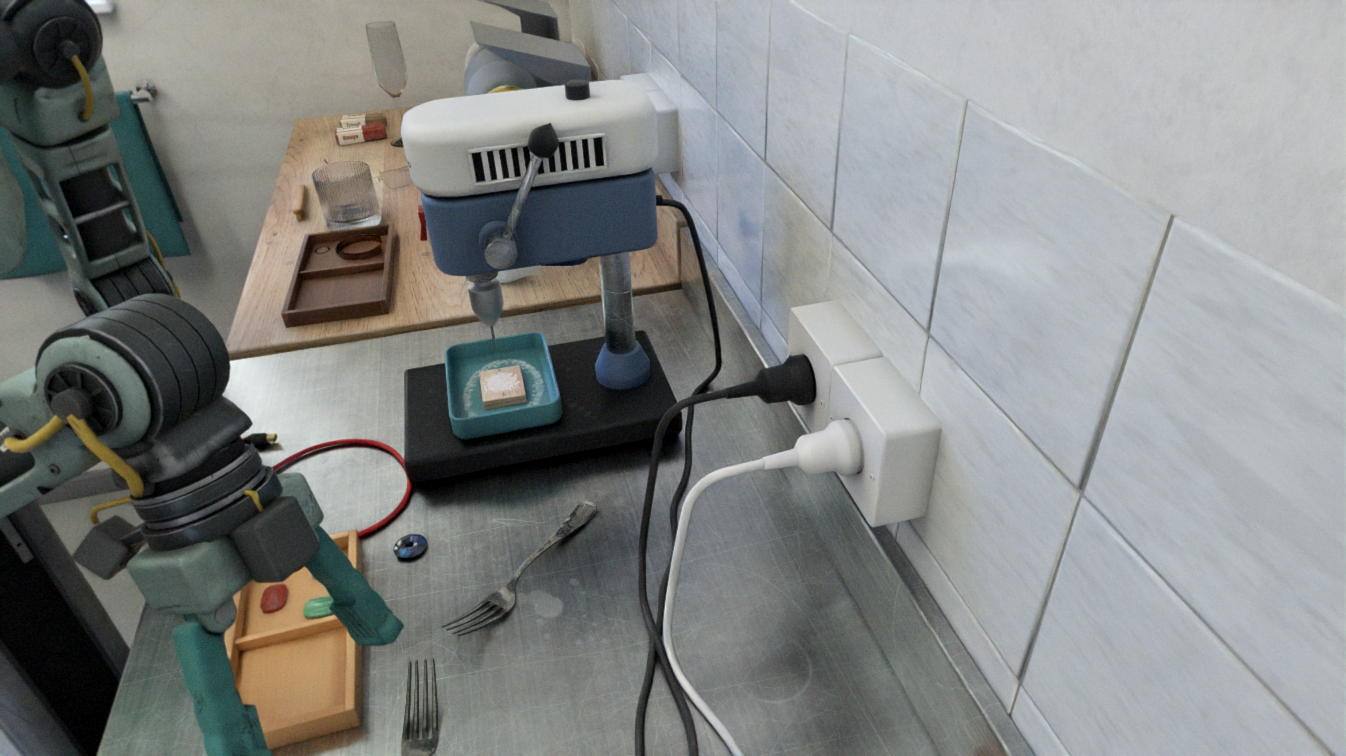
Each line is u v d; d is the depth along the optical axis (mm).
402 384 995
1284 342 299
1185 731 381
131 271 1015
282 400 979
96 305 996
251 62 1758
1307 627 311
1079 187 386
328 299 1153
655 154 767
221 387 463
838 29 597
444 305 1141
